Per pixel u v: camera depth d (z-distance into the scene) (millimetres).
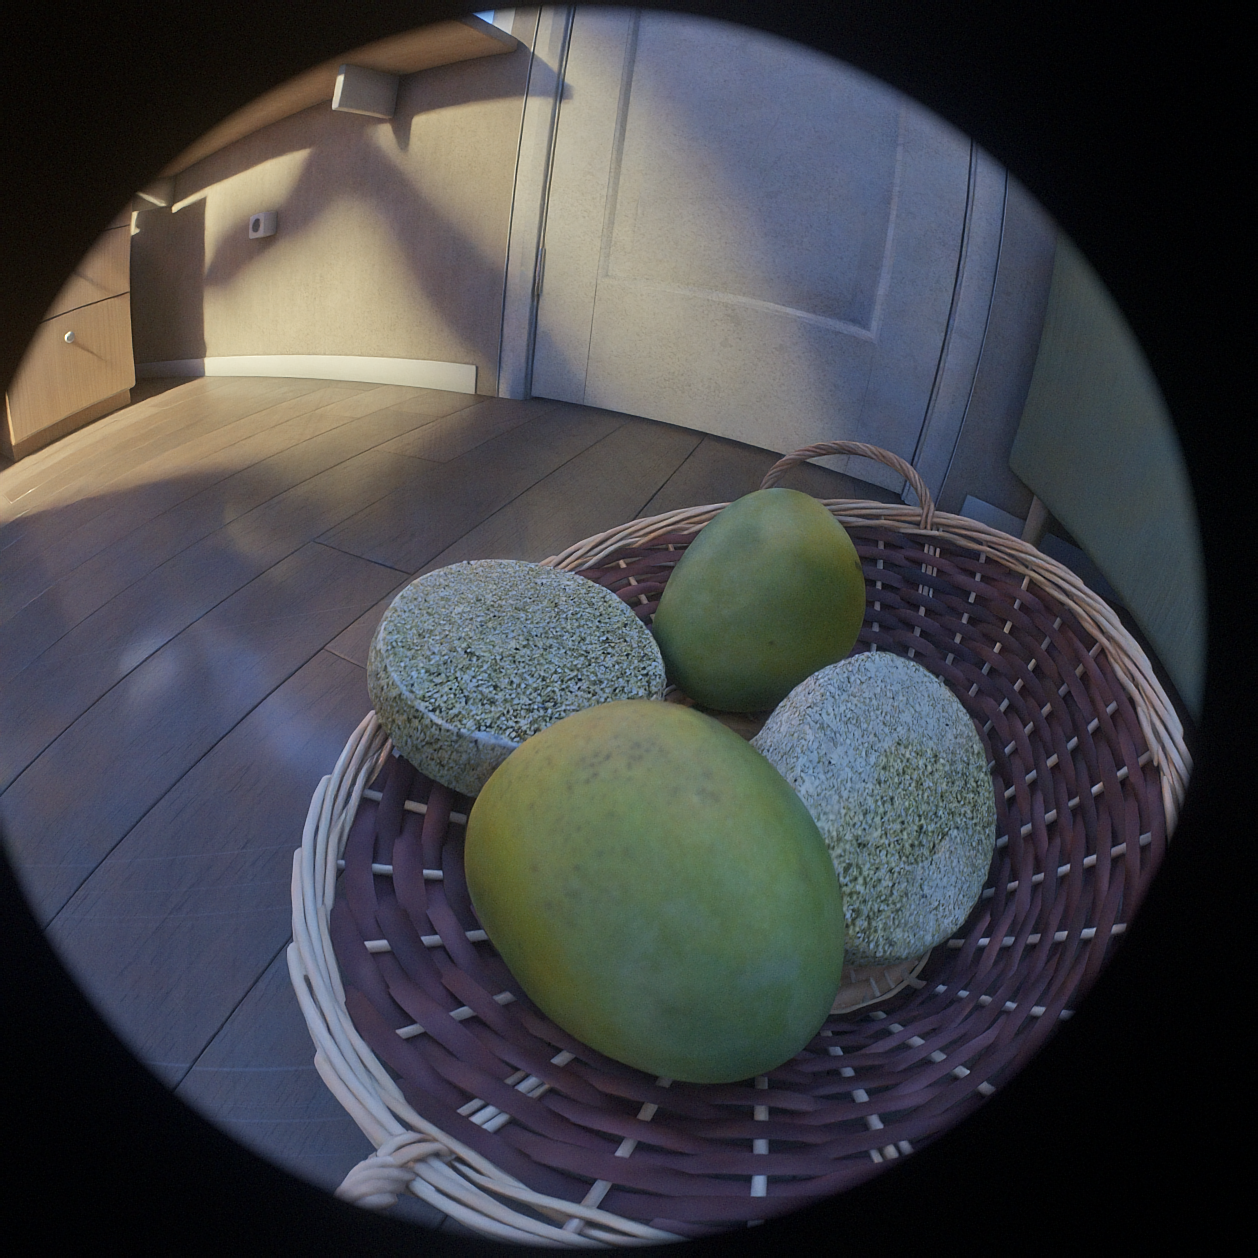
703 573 320
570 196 723
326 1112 142
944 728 244
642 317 812
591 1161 101
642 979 117
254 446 717
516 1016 174
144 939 179
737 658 307
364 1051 128
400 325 956
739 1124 117
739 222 663
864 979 212
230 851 238
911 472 385
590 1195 87
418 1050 143
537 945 133
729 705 329
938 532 374
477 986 178
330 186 807
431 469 660
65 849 198
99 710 289
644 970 117
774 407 813
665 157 634
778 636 300
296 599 423
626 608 338
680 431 895
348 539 507
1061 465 465
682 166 635
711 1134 115
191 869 222
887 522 405
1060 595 263
